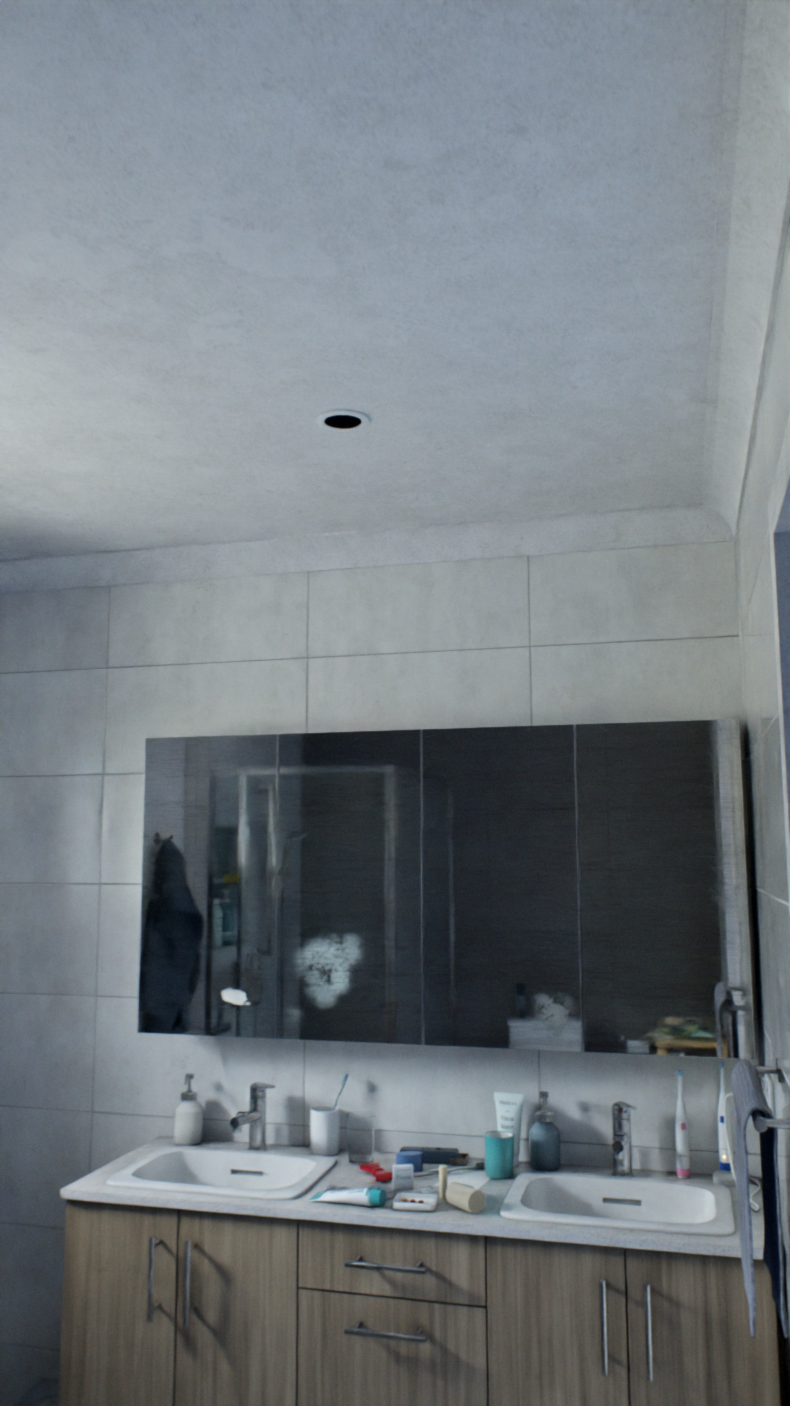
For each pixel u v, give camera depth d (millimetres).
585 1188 2473
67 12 1111
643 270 1605
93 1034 2976
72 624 3165
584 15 1116
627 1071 2609
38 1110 2987
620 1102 2535
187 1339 2330
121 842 3031
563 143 1317
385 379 1971
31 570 3189
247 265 1588
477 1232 2189
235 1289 2318
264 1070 2839
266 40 1150
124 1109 2923
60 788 3103
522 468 2428
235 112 1261
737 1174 1915
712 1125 2545
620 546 2777
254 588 3032
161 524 2832
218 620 3047
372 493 2593
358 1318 2244
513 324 1767
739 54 1159
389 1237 2250
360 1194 2301
